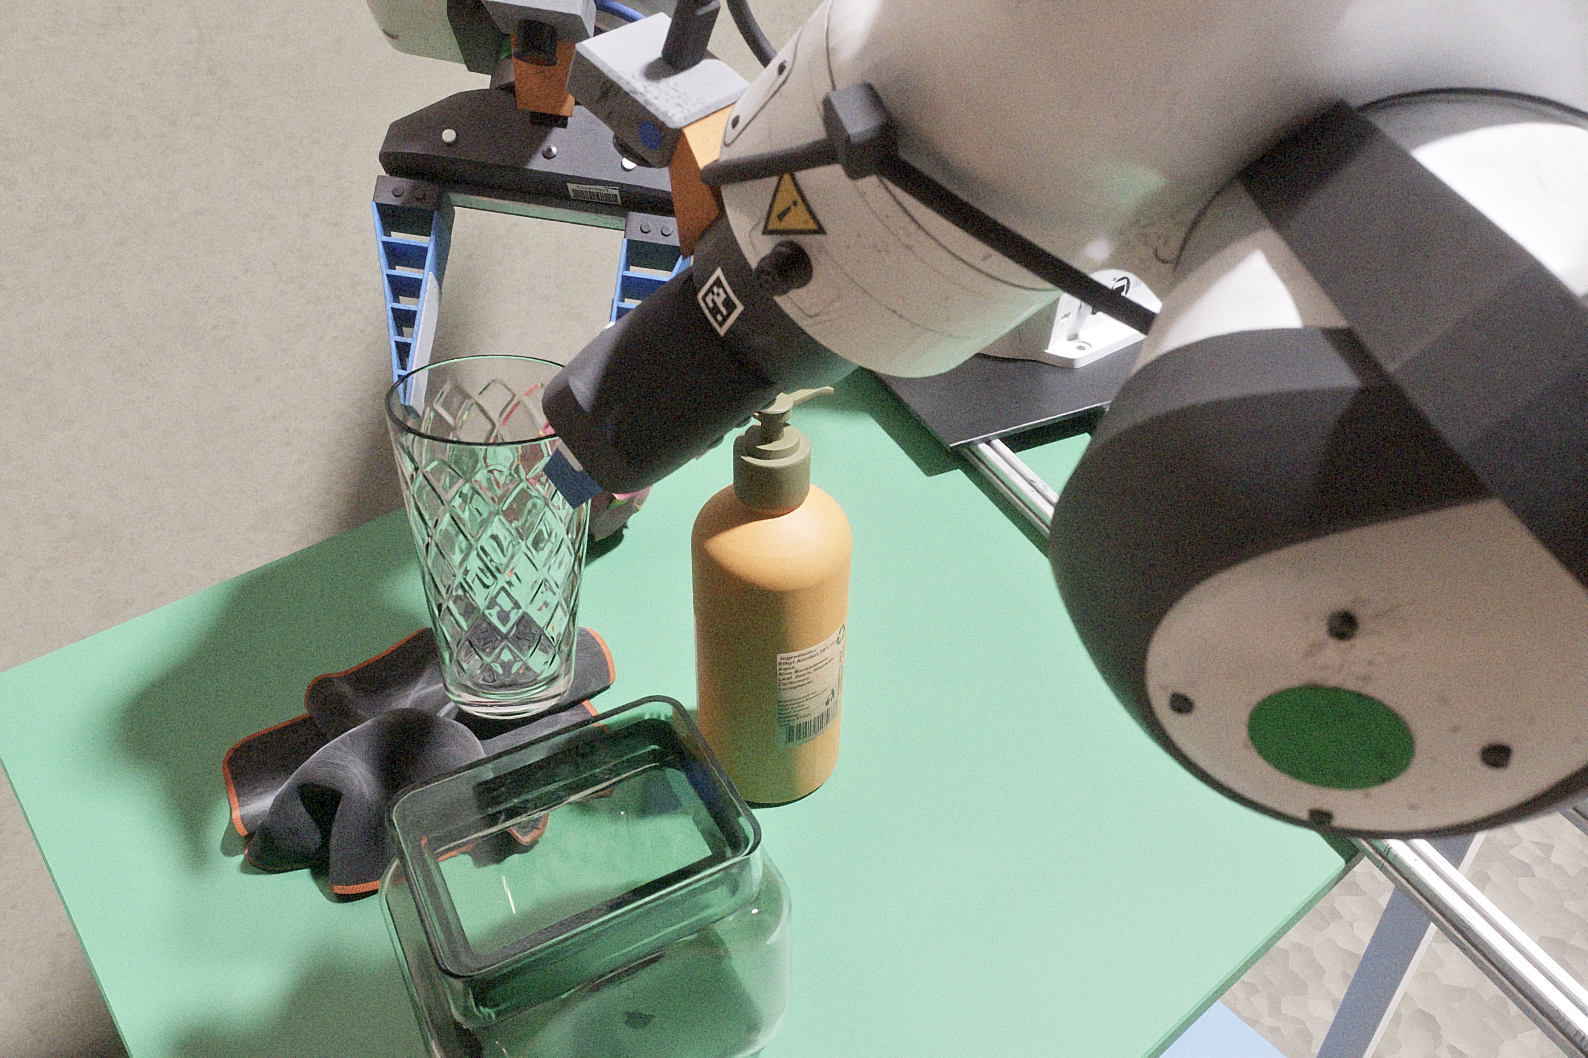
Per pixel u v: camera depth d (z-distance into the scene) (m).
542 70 0.494
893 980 0.596
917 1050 0.568
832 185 0.269
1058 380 0.976
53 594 0.907
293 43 0.834
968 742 0.714
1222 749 0.204
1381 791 0.195
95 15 0.756
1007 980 0.596
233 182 0.851
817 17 0.276
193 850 0.658
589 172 0.503
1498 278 0.163
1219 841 0.660
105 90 0.777
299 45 0.837
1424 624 0.175
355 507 1.036
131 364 0.865
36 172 0.775
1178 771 0.697
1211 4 0.209
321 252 0.914
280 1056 0.568
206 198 0.845
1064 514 0.218
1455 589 0.172
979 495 0.902
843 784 0.690
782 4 1.074
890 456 0.941
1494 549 0.168
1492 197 0.207
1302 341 0.188
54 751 0.713
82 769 0.702
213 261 0.867
